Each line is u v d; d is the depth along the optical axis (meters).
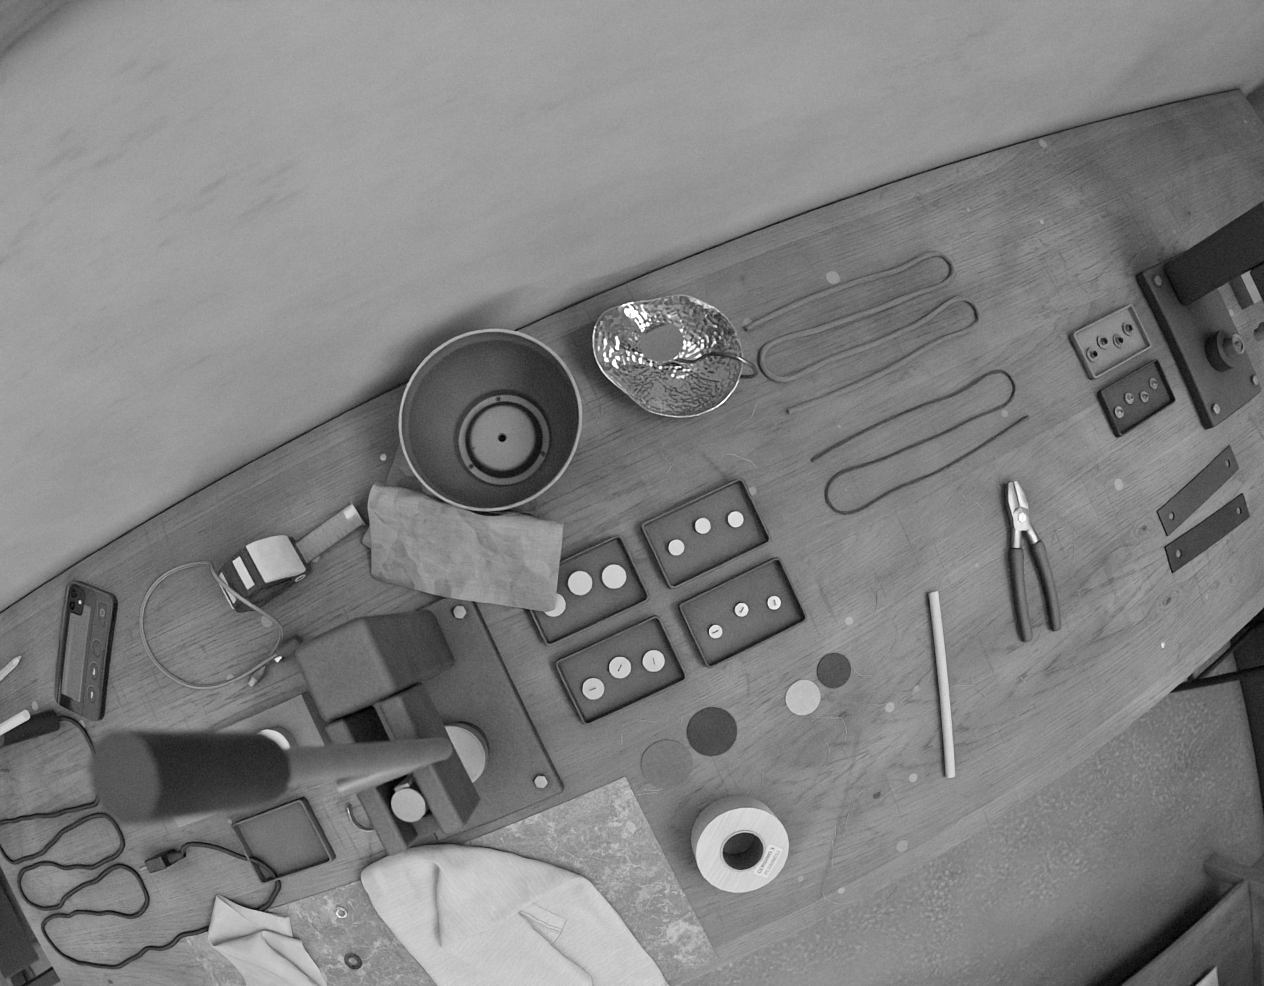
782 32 0.455
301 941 0.721
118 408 0.528
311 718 0.733
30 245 0.309
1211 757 1.614
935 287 0.810
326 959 0.731
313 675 0.522
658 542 0.782
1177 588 0.783
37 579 0.752
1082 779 1.612
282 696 0.764
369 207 0.468
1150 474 0.797
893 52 0.528
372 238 0.506
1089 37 0.583
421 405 0.727
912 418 0.800
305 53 0.306
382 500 0.736
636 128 0.518
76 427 0.513
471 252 0.598
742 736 0.765
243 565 0.698
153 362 0.499
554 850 0.749
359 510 0.785
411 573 0.759
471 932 0.707
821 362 0.799
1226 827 1.590
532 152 0.494
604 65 0.427
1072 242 0.827
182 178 0.342
